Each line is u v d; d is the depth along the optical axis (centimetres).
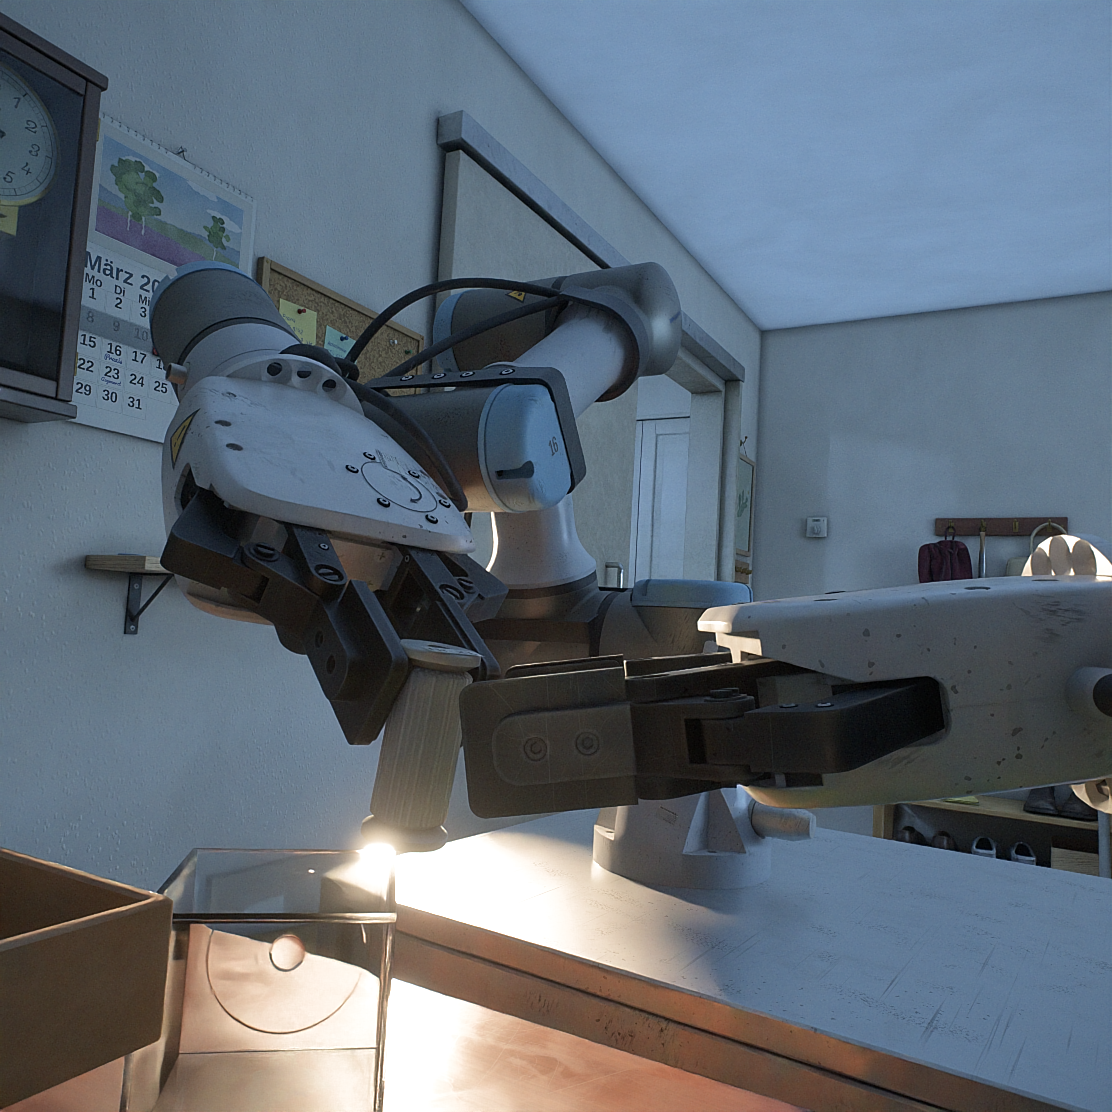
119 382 128.8
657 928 50.8
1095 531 335.3
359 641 25.7
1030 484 347.3
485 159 199.4
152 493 134.6
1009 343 355.6
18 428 117.3
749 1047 40.8
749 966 45.8
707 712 18.7
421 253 190.3
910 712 19.5
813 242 312.9
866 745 17.6
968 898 60.7
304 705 162.3
